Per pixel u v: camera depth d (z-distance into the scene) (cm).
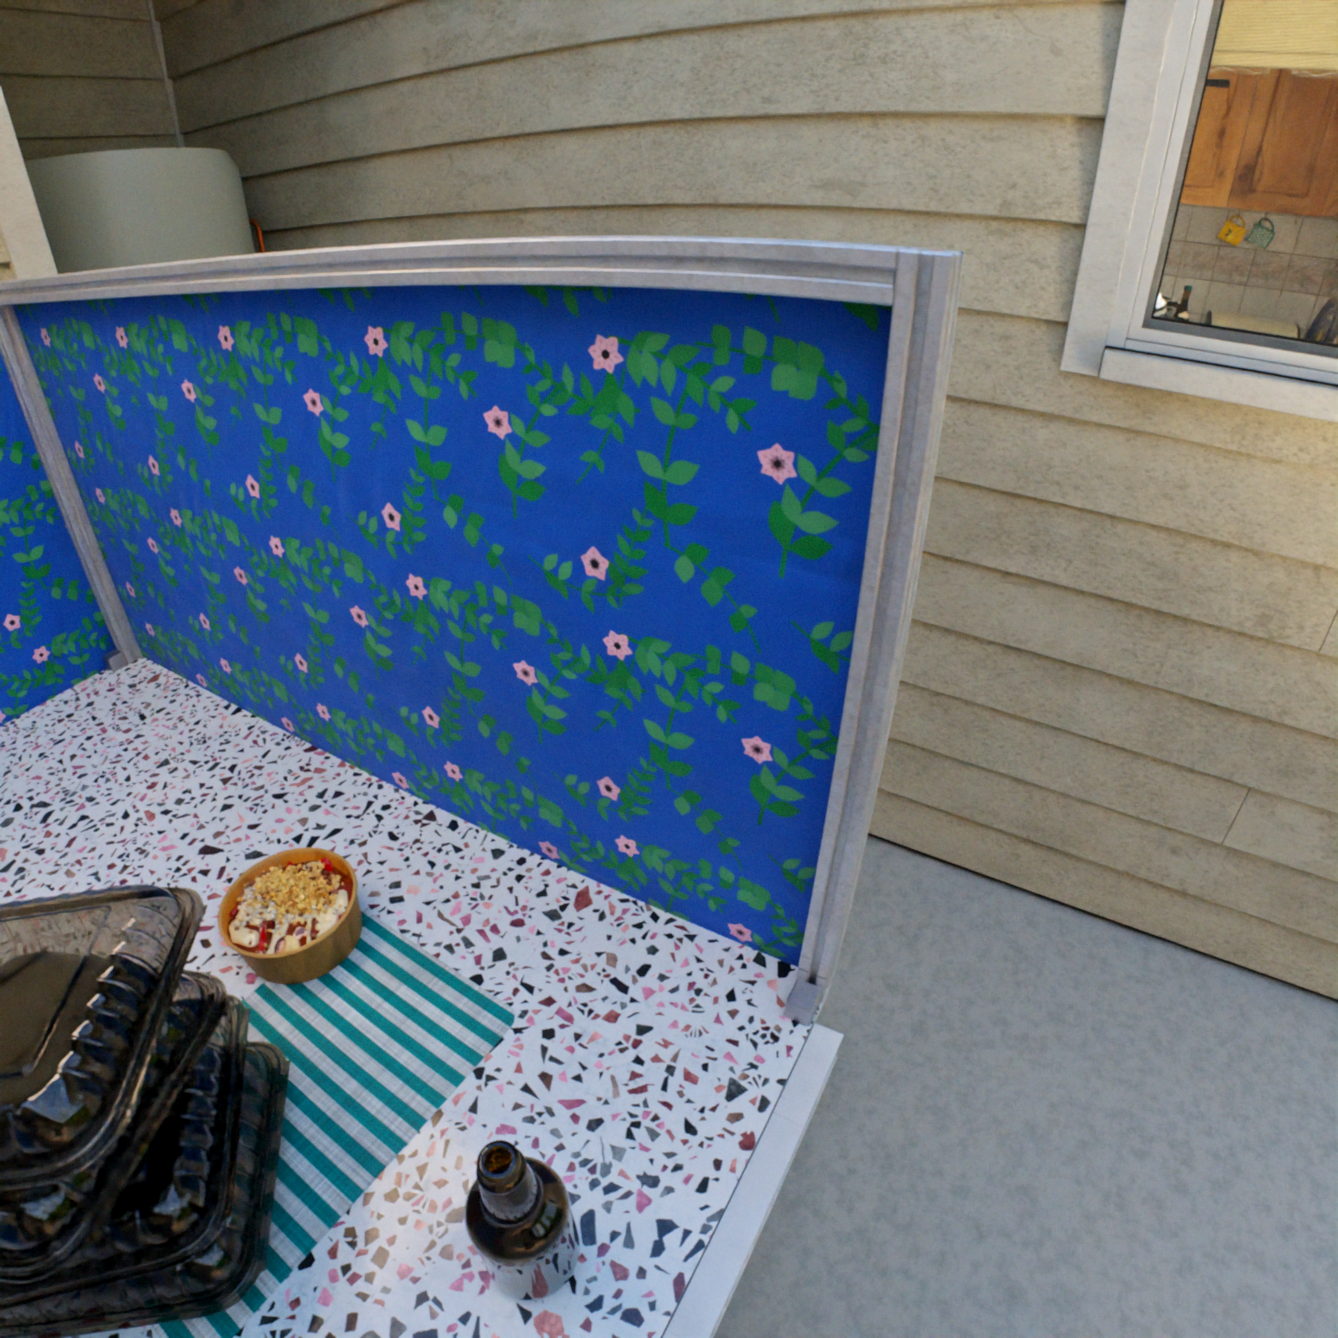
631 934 77.7
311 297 62.7
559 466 58.4
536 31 129.7
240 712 111.0
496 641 72.3
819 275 39.8
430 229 166.7
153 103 185.6
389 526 72.2
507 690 75.1
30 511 104.5
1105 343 108.2
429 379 60.6
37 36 157.2
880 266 37.4
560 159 141.7
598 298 49.6
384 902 81.0
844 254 38.0
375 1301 48.4
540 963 74.7
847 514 48.6
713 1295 49.4
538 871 85.1
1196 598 118.7
